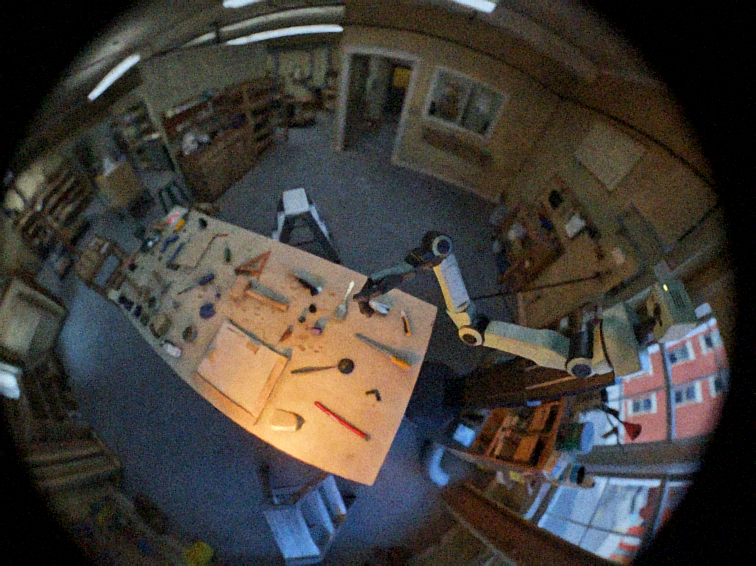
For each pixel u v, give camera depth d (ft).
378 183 10.070
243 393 2.704
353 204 8.994
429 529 3.651
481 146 8.454
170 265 3.486
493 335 1.937
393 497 4.214
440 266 1.842
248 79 6.540
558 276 5.454
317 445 2.574
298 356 3.149
